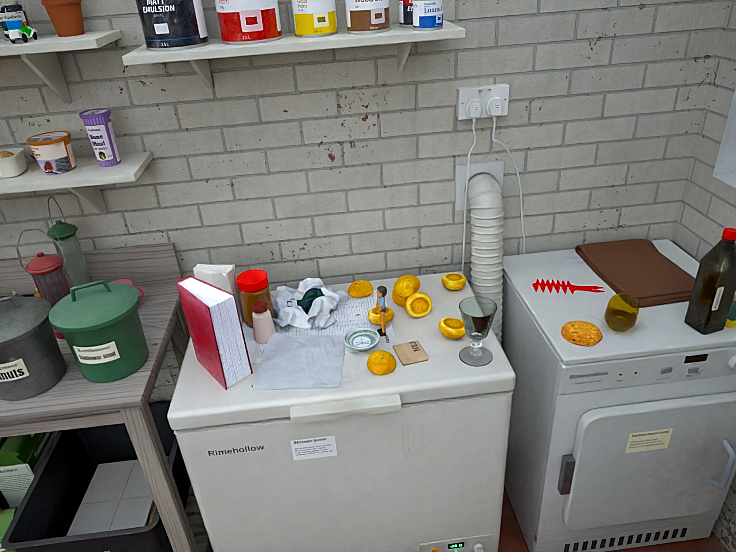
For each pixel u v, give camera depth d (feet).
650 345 4.610
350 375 4.520
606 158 5.726
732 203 5.307
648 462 5.103
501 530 6.310
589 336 4.670
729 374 4.825
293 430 4.470
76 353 4.342
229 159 5.337
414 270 6.154
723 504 5.901
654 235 6.244
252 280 4.968
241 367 4.506
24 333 4.110
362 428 4.536
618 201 5.986
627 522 5.523
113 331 4.289
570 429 4.954
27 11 4.566
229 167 5.375
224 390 4.458
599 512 5.398
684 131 5.666
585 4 4.973
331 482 4.814
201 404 4.333
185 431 4.384
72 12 4.356
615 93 5.399
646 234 6.227
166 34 4.226
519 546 6.129
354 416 4.294
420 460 4.791
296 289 5.751
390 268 6.110
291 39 4.429
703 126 5.596
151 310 5.391
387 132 5.362
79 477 6.383
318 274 6.057
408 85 5.165
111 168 4.834
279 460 4.620
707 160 5.590
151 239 5.660
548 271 5.745
